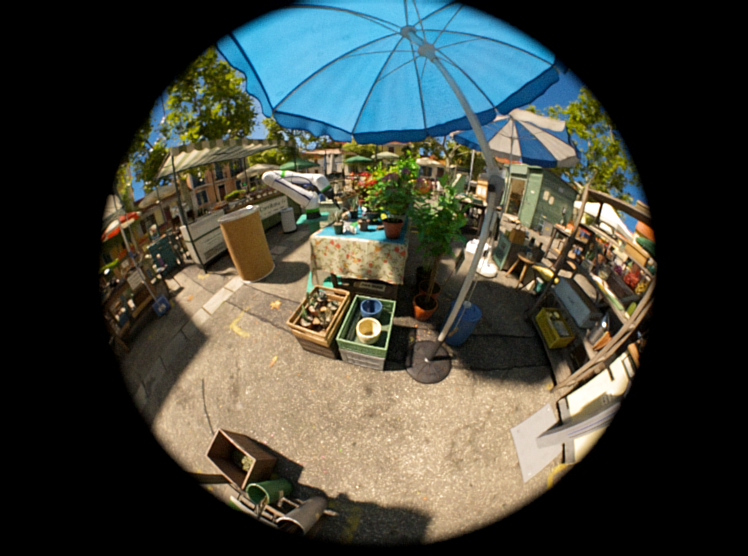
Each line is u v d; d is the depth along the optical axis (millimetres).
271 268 2018
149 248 1186
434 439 601
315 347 1034
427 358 1044
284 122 595
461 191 4061
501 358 1013
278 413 681
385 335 1050
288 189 1066
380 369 1014
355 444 594
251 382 812
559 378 595
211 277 1828
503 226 4448
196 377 644
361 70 476
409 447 575
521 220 5279
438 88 634
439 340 894
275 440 518
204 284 1667
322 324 1015
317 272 1349
